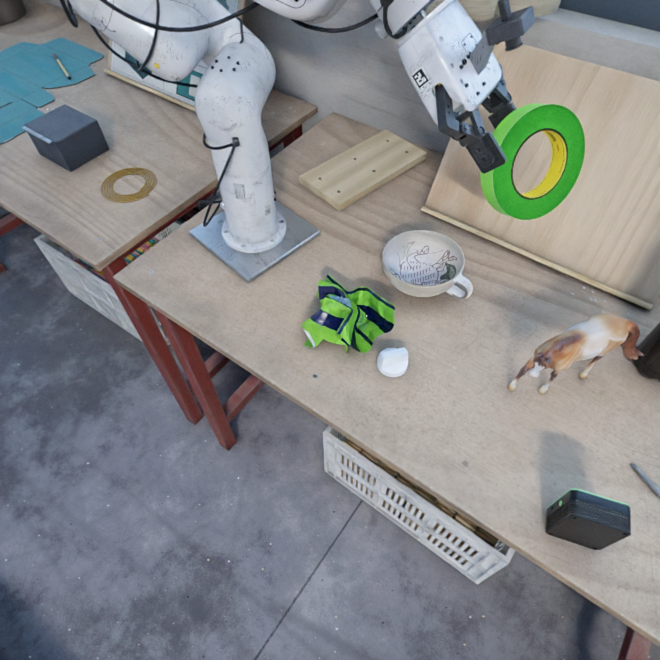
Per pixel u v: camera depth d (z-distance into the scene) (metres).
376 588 1.284
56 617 1.248
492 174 0.551
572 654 1.195
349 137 1.144
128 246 0.941
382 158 1.066
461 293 0.814
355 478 1.323
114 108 1.228
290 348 0.783
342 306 0.745
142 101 1.247
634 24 0.807
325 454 1.347
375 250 0.917
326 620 1.241
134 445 1.528
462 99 0.495
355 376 0.751
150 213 0.984
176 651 1.203
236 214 0.849
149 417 1.586
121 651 1.203
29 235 2.113
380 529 1.373
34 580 1.299
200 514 1.400
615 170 0.791
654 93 0.736
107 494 1.436
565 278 0.871
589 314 0.822
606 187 0.805
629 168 0.780
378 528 1.375
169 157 1.100
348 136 1.147
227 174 0.781
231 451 1.515
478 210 0.925
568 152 0.573
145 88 1.262
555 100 0.805
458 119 0.523
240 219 0.855
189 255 0.911
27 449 1.522
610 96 0.765
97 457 1.505
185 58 0.657
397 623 1.236
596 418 0.706
